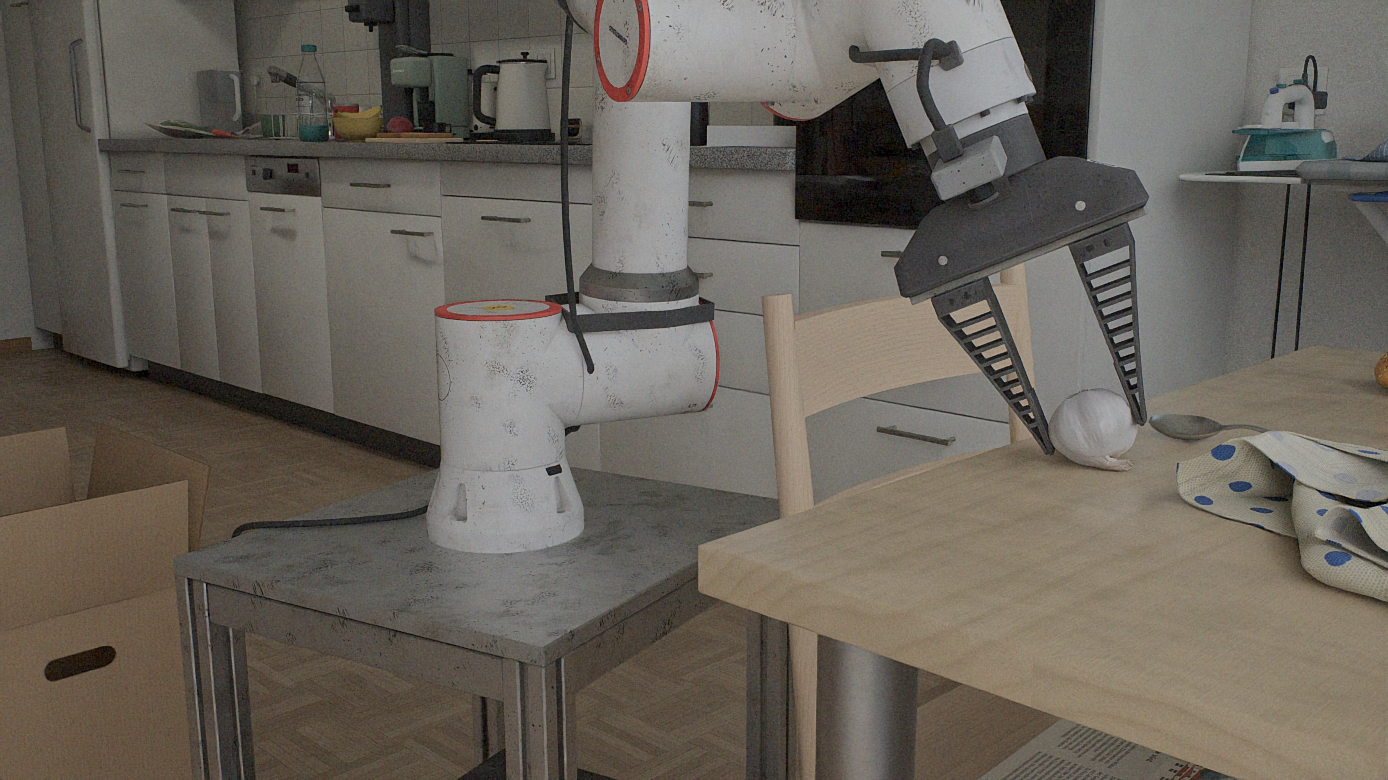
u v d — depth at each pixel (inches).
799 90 32.63
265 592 43.64
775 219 100.32
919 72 27.38
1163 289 90.97
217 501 132.20
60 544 66.52
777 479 40.39
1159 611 21.52
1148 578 23.06
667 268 47.85
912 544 24.98
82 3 183.28
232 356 169.61
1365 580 21.75
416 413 140.38
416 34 154.58
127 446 80.08
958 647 20.99
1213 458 26.94
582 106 148.27
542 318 45.97
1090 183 28.78
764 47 31.24
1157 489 28.60
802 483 40.04
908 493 28.39
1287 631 20.65
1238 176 82.03
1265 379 40.58
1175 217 90.74
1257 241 97.35
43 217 210.38
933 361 46.80
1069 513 26.89
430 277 134.71
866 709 24.68
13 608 65.82
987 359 31.17
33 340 221.44
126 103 189.14
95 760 70.28
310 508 129.63
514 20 154.59
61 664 83.75
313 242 150.58
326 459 148.49
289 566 44.90
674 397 49.02
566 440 122.65
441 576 43.83
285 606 43.37
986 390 89.12
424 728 82.42
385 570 44.44
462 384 45.86
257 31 198.19
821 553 24.49
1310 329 95.58
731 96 32.09
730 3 30.79
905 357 45.74
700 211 105.87
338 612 41.99
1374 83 90.16
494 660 38.99
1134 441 32.87
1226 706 18.03
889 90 29.98
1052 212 29.17
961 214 29.90
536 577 43.68
